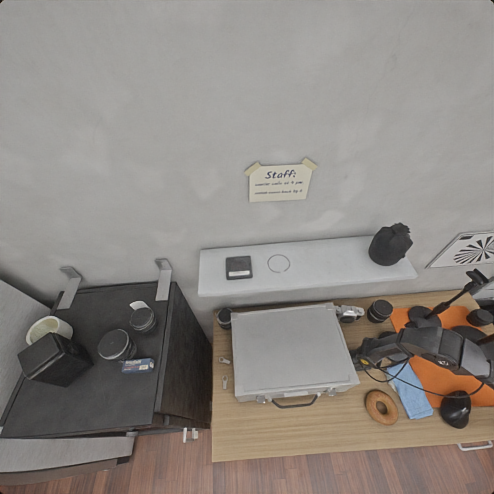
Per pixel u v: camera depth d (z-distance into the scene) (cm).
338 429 83.6
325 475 134.4
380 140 51.9
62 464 92.8
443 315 106.0
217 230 70.9
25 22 34.1
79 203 59.6
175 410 69.4
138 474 138.6
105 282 89.1
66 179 54.1
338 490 130.7
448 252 87.4
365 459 137.7
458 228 77.8
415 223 74.4
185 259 81.1
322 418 85.7
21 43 35.9
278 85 42.3
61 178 53.9
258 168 54.7
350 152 53.7
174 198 60.5
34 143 47.5
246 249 75.7
